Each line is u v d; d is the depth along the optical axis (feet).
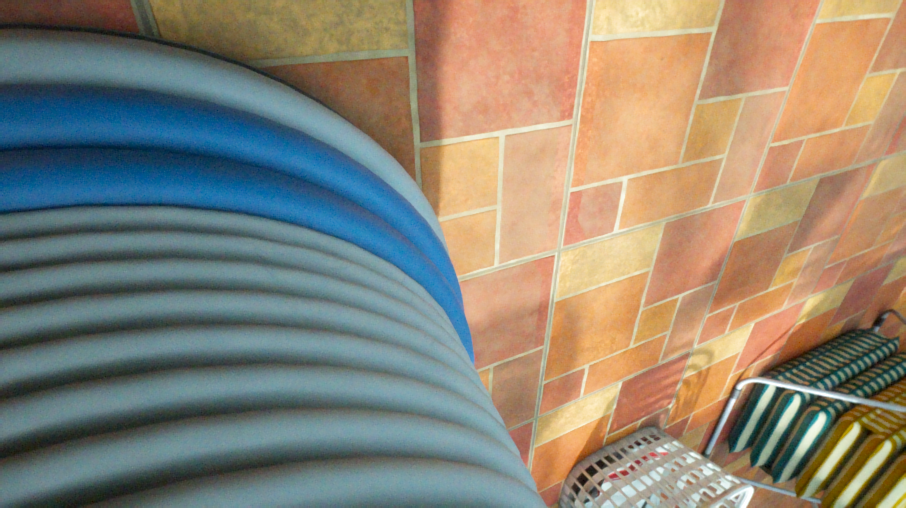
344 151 1.303
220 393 0.549
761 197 3.195
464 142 1.941
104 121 0.857
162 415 0.521
